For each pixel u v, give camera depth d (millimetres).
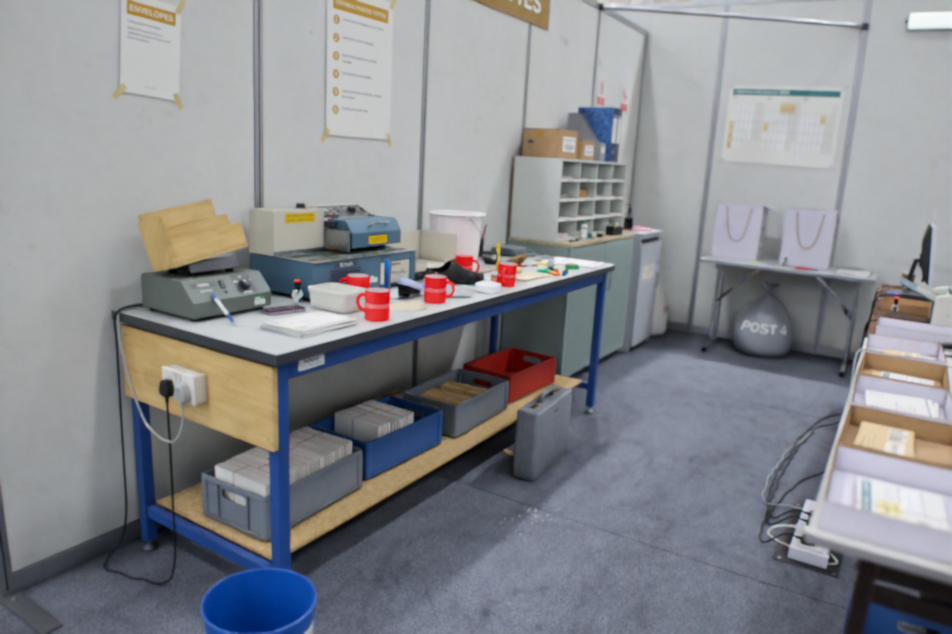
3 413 1964
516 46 4040
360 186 3106
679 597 2247
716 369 4913
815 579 2377
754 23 5336
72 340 2106
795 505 2913
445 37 3450
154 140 2229
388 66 3118
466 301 2569
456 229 3189
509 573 2338
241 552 2075
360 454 2460
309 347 1871
